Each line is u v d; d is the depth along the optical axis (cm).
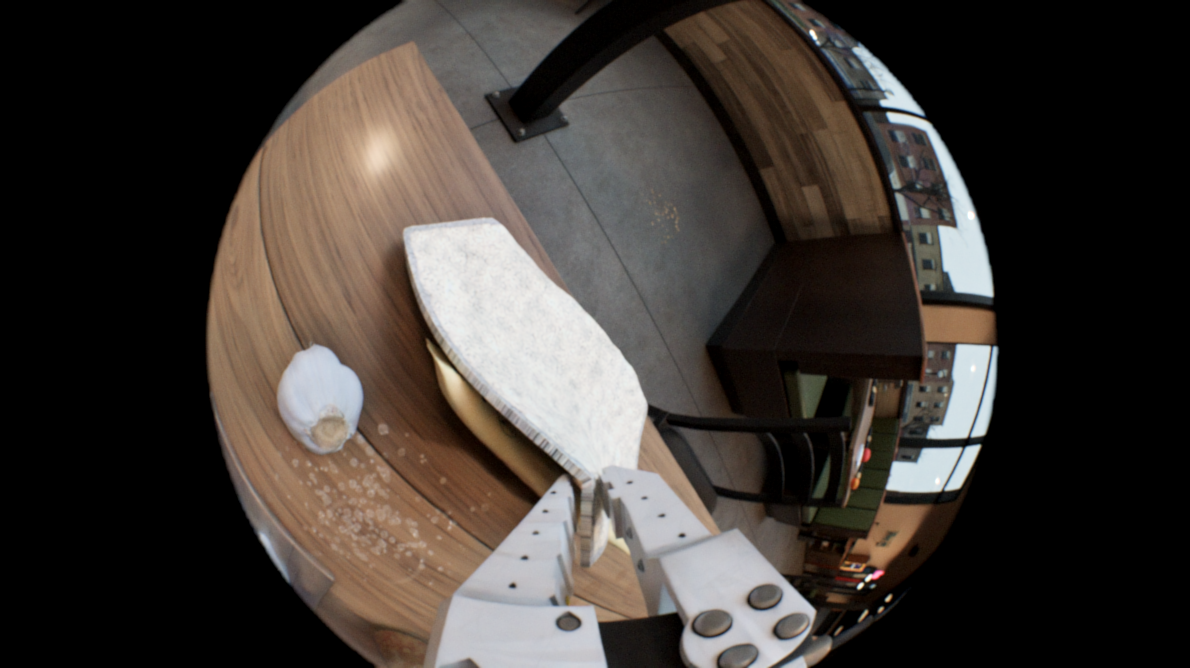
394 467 14.0
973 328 77.2
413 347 14.9
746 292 168.5
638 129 124.8
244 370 7.3
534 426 10.2
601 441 19.2
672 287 136.1
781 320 131.3
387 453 13.8
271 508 6.9
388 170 13.0
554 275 19.8
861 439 130.7
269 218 7.9
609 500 9.0
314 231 10.7
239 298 6.8
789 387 124.9
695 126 151.3
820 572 395.3
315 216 10.5
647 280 127.5
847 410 210.0
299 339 10.8
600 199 113.4
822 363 104.2
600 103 112.0
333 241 11.6
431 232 13.7
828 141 122.9
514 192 93.7
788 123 134.8
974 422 80.2
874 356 83.1
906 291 88.1
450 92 74.7
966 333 88.5
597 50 55.6
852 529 145.6
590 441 16.9
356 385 11.0
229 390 5.7
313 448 8.5
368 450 13.1
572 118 104.5
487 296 14.9
